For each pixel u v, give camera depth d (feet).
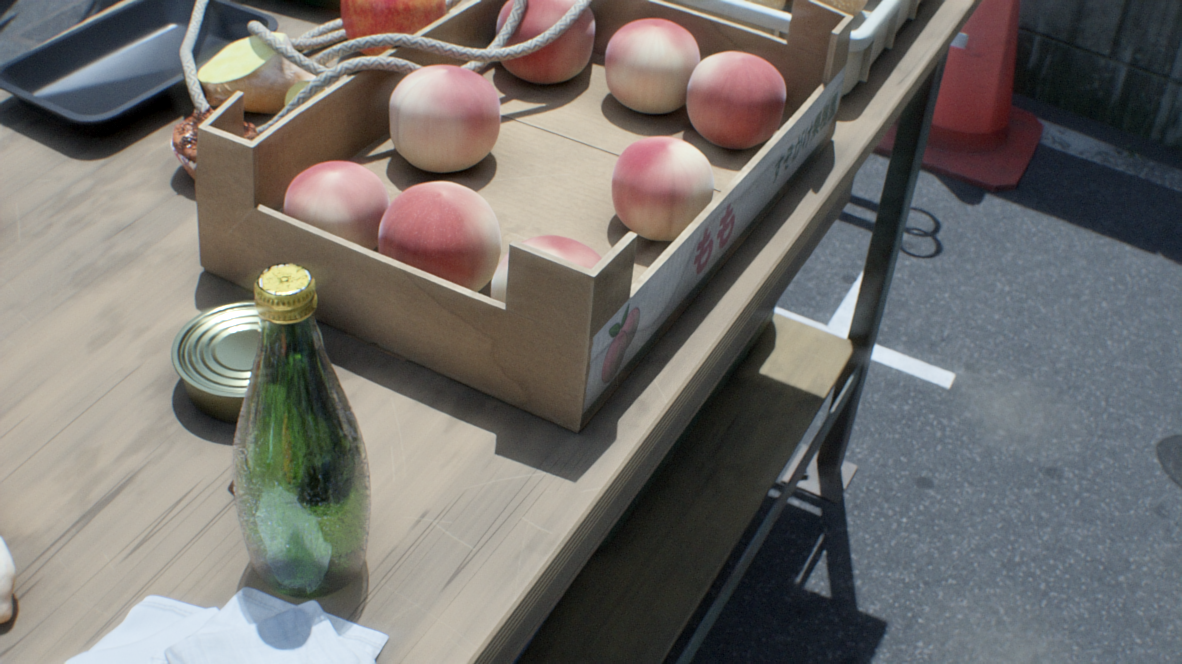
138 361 2.727
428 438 2.631
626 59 3.499
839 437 6.383
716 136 3.460
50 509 2.388
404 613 2.291
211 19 3.846
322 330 2.856
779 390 5.658
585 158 3.429
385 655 2.218
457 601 2.323
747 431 5.443
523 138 3.480
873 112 3.833
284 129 3.043
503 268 2.731
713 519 5.048
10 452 2.488
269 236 2.788
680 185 3.032
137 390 2.659
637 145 3.101
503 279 2.717
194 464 2.515
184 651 2.023
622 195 3.081
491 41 3.765
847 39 3.449
